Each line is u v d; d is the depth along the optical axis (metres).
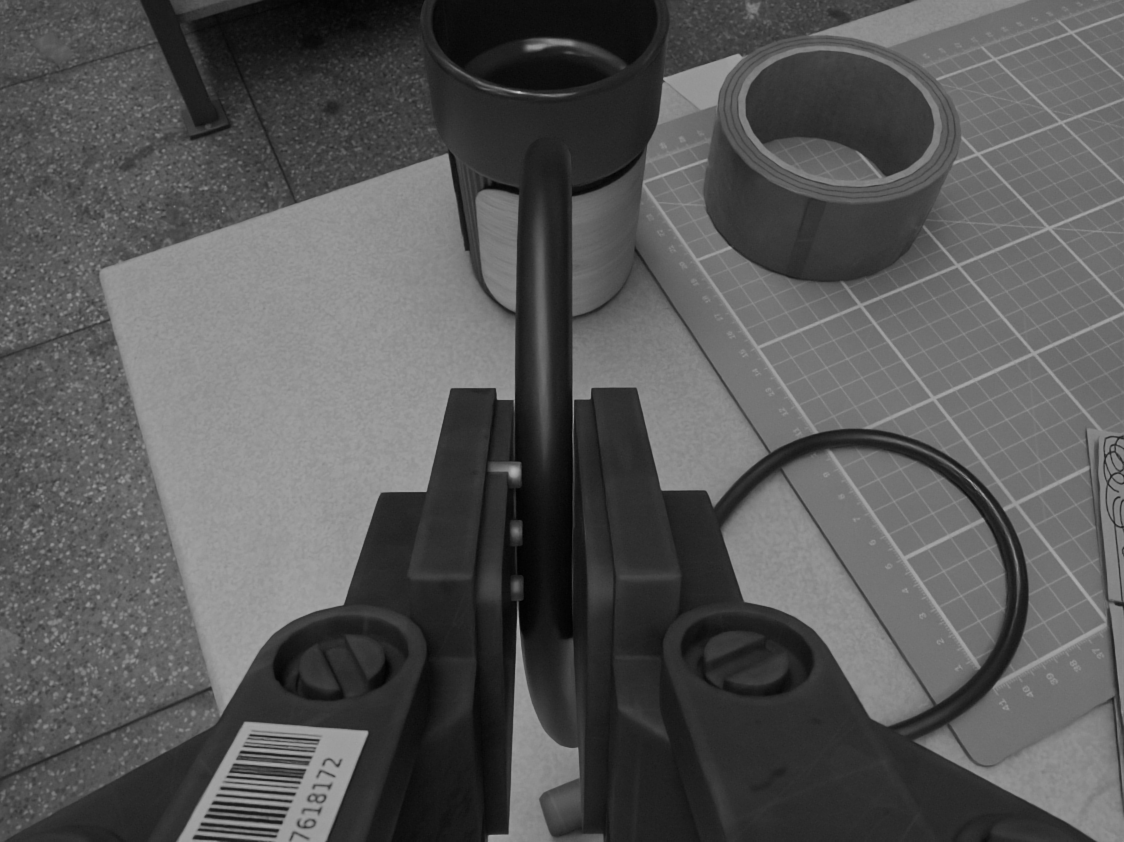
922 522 0.334
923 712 0.296
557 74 0.352
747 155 0.360
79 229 1.460
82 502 1.221
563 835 0.284
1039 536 0.331
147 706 1.087
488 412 0.097
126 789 0.061
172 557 1.182
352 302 0.387
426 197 0.417
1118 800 0.289
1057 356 0.370
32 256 1.432
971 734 0.297
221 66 1.653
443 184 0.421
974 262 0.395
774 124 0.422
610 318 0.383
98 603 1.151
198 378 0.368
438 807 0.069
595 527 0.079
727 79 0.382
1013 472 0.344
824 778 0.055
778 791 0.054
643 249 0.398
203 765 0.056
